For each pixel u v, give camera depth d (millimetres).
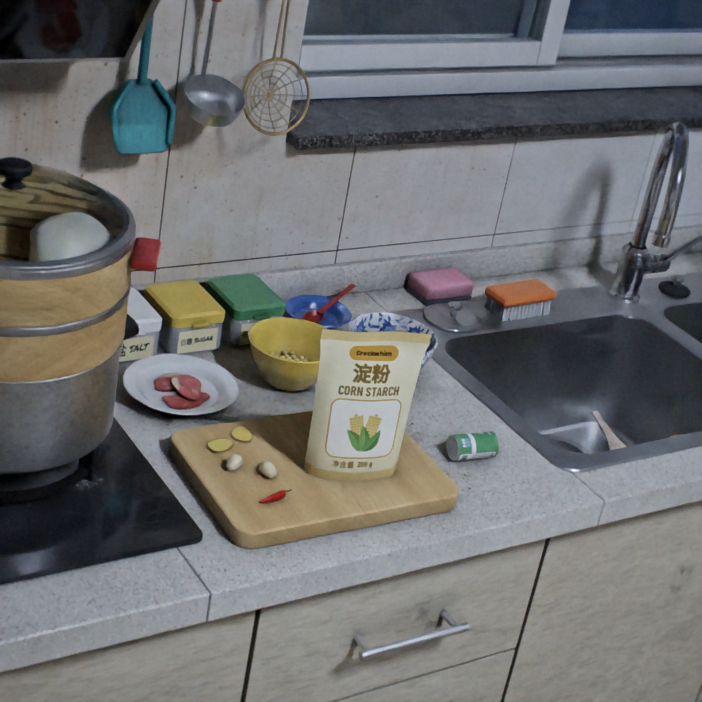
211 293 2040
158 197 1979
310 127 2061
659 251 2562
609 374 2366
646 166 2460
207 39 1867
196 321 1955
